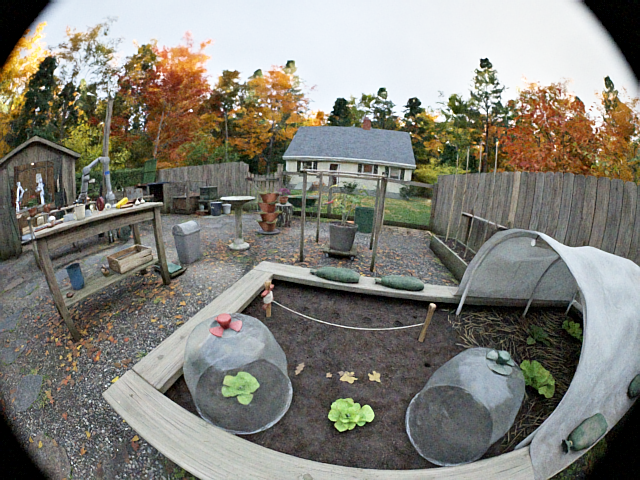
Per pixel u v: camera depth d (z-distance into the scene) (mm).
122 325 1086
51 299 940
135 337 1029
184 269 2034
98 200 1157
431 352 698
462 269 2169
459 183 3434
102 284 1112
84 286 1009
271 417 447
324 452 355
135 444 389
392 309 1012
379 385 573
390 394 532
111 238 2669
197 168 6149
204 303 1589
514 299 879
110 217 1103
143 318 1238
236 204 2705
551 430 146
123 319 1154
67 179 2531
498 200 2132
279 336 792
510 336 706
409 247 3526
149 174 6480
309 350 733
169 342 551
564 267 637
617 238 371
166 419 300
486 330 781
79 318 949
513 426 287
